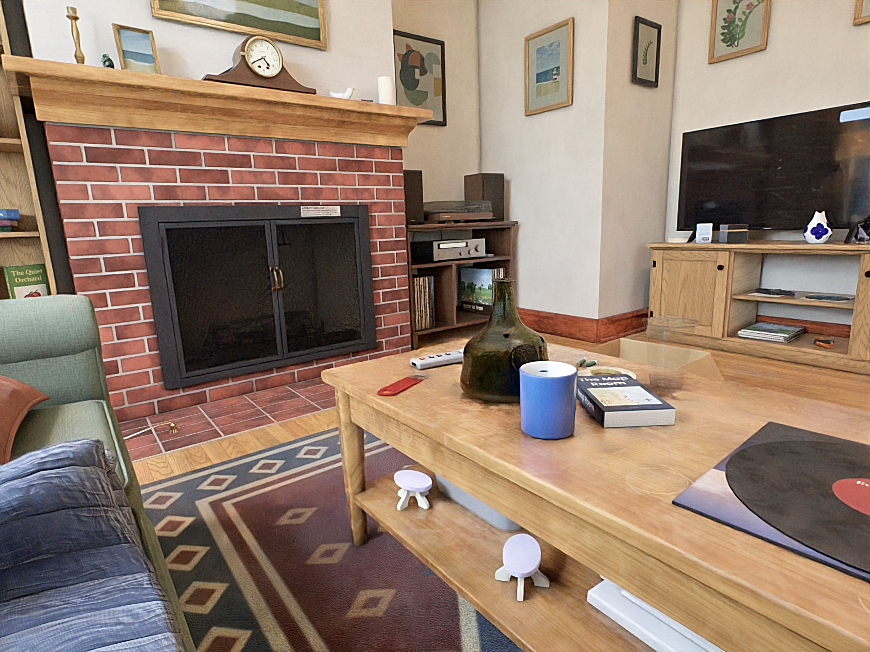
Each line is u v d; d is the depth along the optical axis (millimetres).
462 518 1023
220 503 1366
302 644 892
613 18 2663
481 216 3046
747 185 2649
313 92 2136
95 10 1784
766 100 2725
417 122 2541
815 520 492
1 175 2009
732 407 801
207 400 2185
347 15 2344
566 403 697
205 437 1812
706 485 566
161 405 2072
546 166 3102
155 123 1898
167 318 2018
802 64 2576
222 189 2095
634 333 3171
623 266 3051
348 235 2459
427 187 3322
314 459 1605
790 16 2585
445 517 1029
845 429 706
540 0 2953
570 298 3108
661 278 2903
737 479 573
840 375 2232
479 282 3356
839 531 473
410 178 2823
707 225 2752
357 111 2248
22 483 388
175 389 2095
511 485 694
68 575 398
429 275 3211
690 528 497
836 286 2603
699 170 2831
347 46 2366
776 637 440
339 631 917
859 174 2279
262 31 2104
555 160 3041
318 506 1333
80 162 1799
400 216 2642
